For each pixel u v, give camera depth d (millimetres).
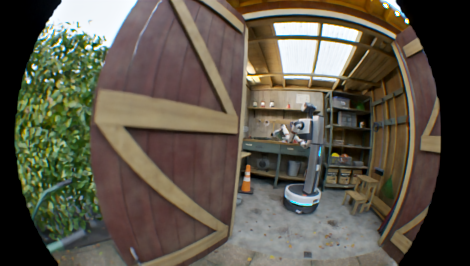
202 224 670
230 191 857
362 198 969
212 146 704
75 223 321
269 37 1099
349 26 514
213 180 724
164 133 491
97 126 284
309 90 2459
